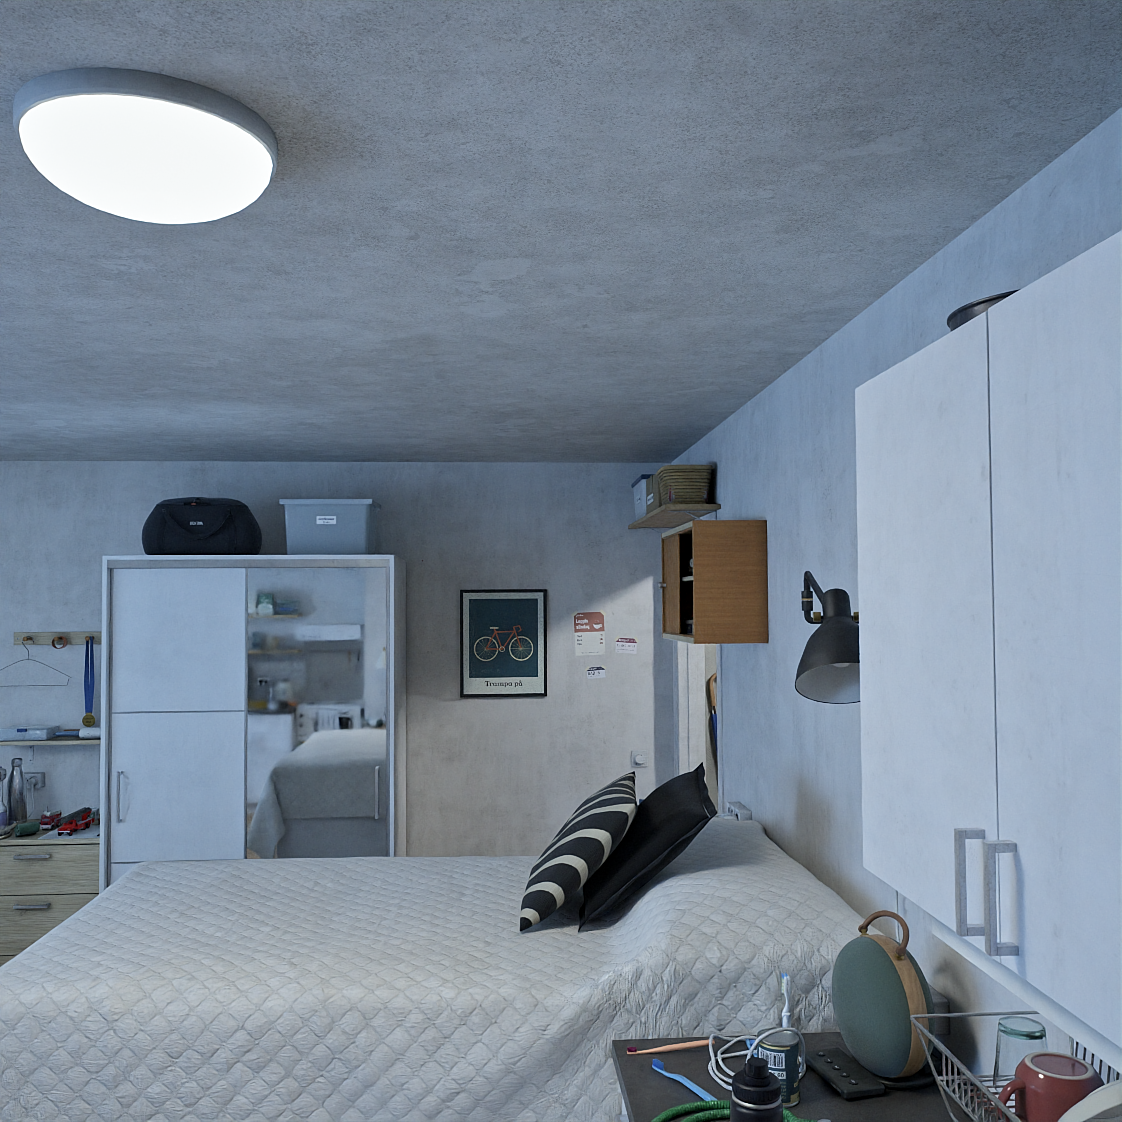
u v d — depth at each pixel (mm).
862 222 1864
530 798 4934
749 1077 1411
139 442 4311
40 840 4332
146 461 4869
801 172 1646
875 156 1588
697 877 2485
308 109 1426
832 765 2665
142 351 2773
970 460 1137
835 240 1956
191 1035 2069
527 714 4948
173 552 4418
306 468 4919
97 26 1219
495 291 2261
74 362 2893
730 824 3125
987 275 1824
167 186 1426
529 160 1595
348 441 4320
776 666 3186
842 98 1405
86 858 4351
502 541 4971
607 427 4017
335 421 3848
